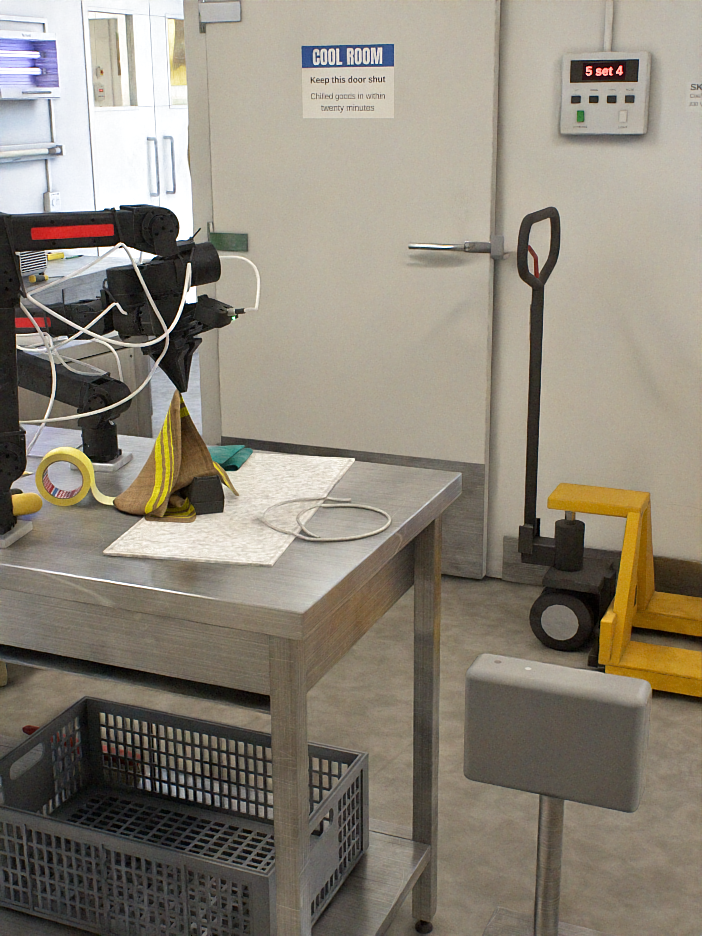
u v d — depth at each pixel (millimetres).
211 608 1633
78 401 2167
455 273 3805
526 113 3648
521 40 3597
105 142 6506
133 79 6710
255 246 4045
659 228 3589
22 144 5666
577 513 3923
